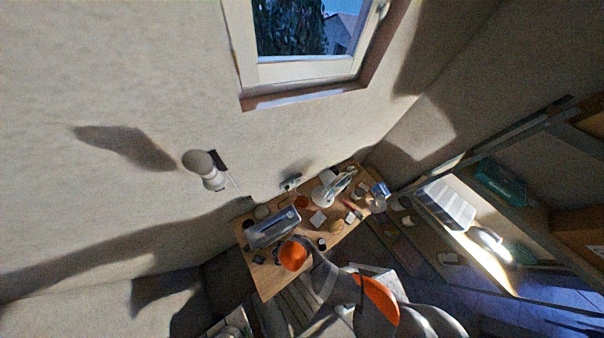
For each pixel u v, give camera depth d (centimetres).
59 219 30.5
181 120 29.6
